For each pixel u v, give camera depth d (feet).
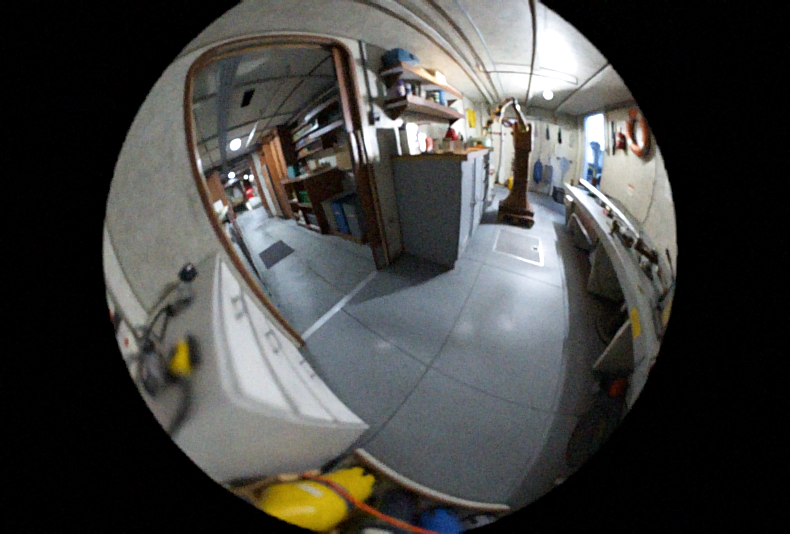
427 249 5.061
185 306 0.777
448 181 3.544
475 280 4.285
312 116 5.153
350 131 3.114
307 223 8.830
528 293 3.488
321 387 1.962
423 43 2.261
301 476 0.473
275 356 1.398
